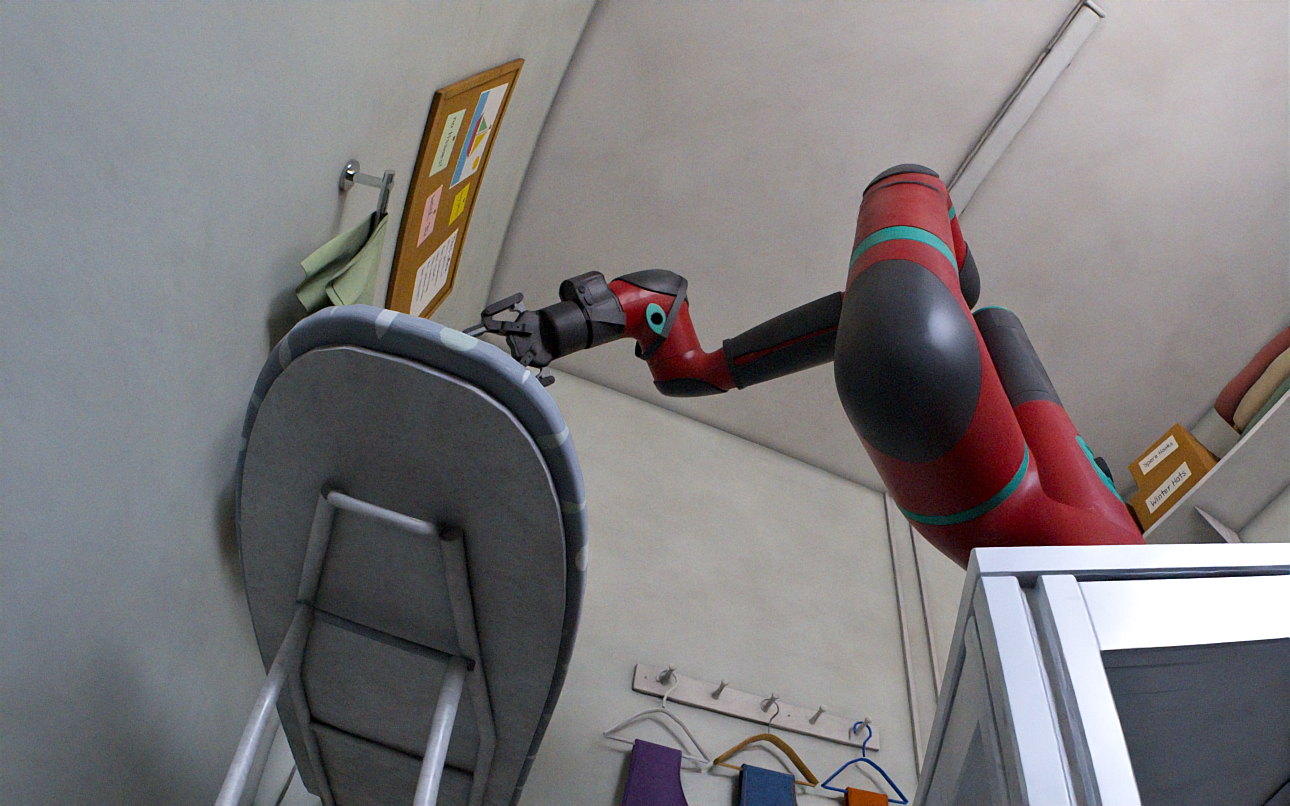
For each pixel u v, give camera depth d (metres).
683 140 1.614
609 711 1.529
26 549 0.403
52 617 0.436
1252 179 1.572
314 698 0.662
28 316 0.364
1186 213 1.700
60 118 0.358
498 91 1.029
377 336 0.358
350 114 0.599
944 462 0.560
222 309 0.527
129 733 0.557
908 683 2.017
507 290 1.924
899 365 0.506
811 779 1.608
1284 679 0.264
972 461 0.564
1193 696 0.342
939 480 0.577
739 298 1.988
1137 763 0.399
